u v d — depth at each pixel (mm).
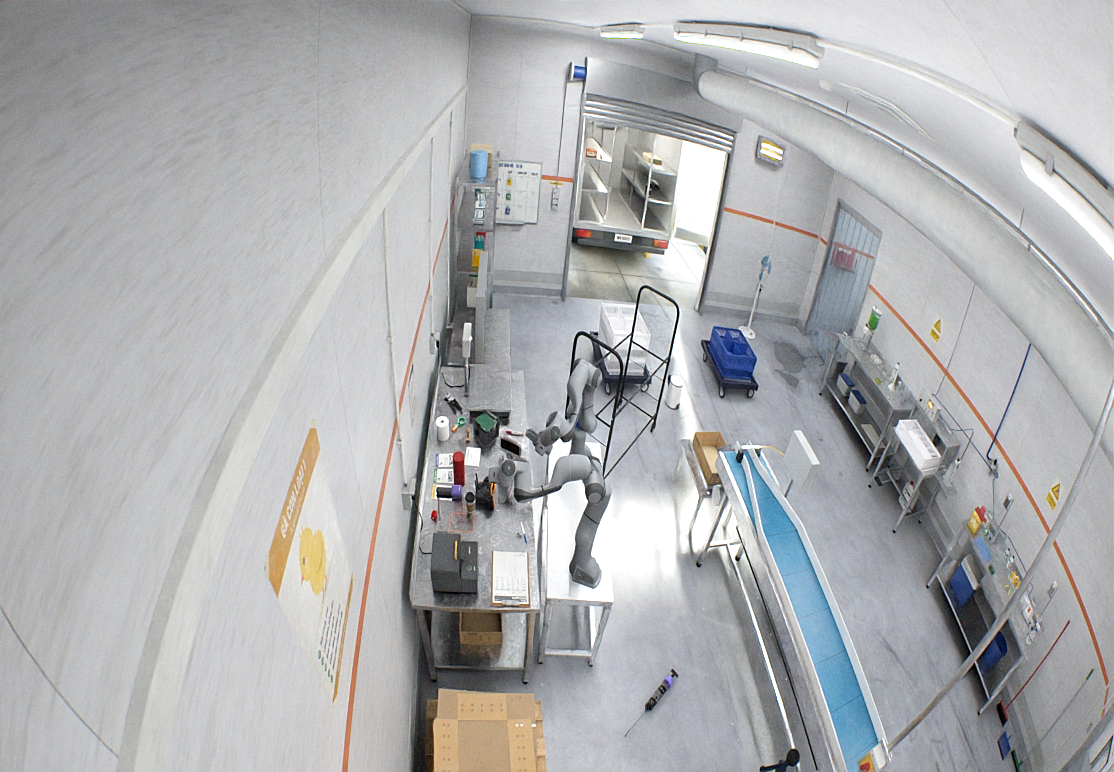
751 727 2659
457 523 2683
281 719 720
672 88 5352
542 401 5092
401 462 2339
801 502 4398
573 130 5721
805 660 2148
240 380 681
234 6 454
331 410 1242
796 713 2703
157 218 382
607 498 2366
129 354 345
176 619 383
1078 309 710
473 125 5521
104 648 233
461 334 4322
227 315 620
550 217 6282
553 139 5753
